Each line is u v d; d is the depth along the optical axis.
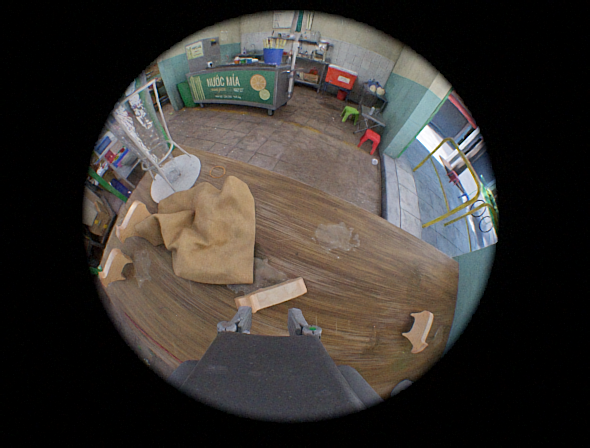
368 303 0.250
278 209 0.316
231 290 0.236
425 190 1.509
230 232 0.270
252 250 0.255
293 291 0.189
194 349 0.165
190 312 0.201
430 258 0.310
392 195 1.323
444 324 0.210
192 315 0.199
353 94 2.559
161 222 0.193
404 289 0.266
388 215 1.204
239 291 0.238
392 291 0.263
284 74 1.241
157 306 0.186
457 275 0.292
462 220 1.492
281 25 1.238
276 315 0.228
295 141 1.594
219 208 0.251
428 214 1.322
